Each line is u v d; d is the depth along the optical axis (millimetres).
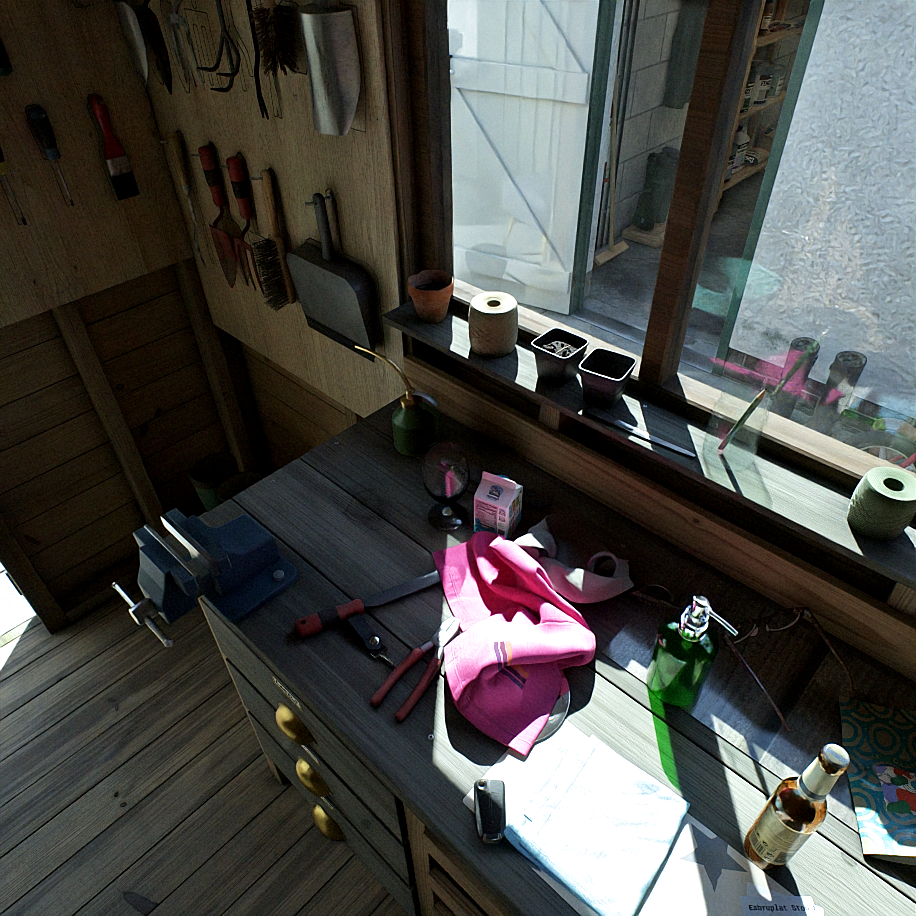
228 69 1356
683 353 3217
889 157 2248
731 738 898
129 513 2193
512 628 958
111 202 1662
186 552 1151
